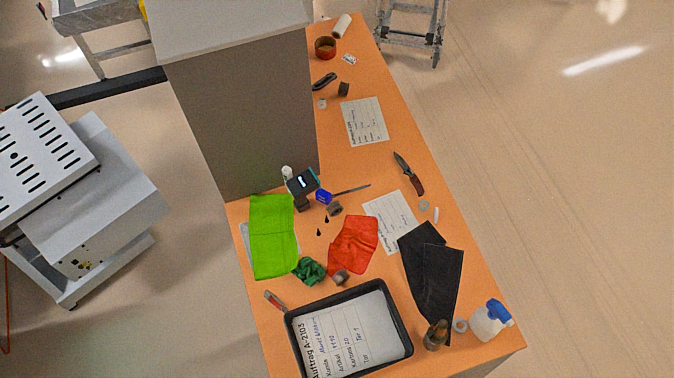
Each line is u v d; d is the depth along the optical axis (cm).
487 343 165.2
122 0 272.8
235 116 151.8
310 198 190.8
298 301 172.9
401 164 195.8
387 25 321.3
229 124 153.9
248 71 138.3
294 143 172.8
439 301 171.6
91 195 225.3
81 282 263.2
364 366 162.1
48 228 218.9
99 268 266.5
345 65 219.9
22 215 206.1
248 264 179.4
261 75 141.2
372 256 179.7
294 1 133.2
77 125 231.5
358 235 181.7
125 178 230.2
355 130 204.3
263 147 169.0
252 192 190.0
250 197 189.4
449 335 166.3
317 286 175.2
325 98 212.0
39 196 205.8
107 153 229.3
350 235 181.6
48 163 212.0
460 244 181.0
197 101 141.5
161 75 339.3
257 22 130.0
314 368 162.1
